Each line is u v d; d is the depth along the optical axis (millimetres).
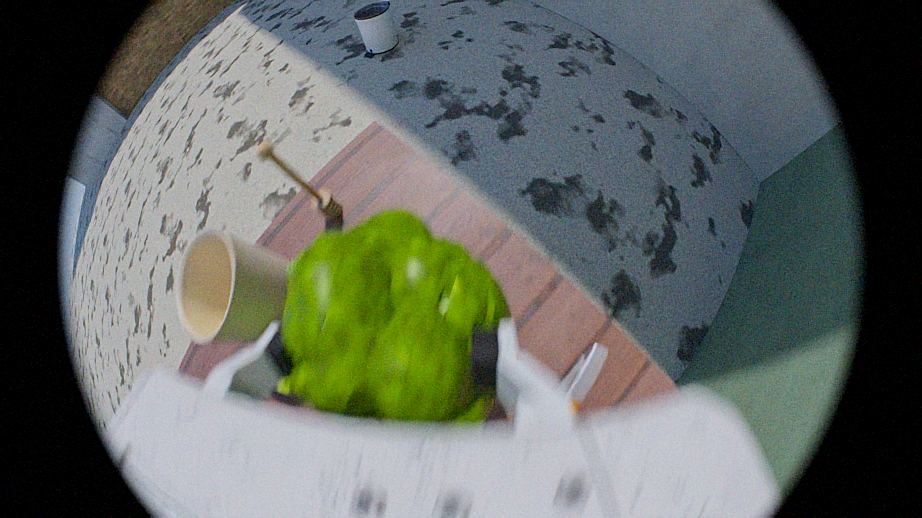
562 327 214
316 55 1467
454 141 1198
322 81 1378
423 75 1319
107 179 1756
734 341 709
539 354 210
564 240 1067
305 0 1841
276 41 1624
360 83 1339
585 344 209
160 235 1238
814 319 325
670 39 988
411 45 1400
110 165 1860
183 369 217
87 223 1654
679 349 929
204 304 166
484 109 1236
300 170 1221
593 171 1132
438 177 250
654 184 1105
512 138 1188
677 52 1023
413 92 1290
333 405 79
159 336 1060
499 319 125
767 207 897
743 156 1100
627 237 1055
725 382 619
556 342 211
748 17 429
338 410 79
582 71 1287
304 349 81
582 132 1183
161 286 1141
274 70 1486
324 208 223
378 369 85
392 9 1554
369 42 1306
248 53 1651
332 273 86
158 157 1478
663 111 1210
